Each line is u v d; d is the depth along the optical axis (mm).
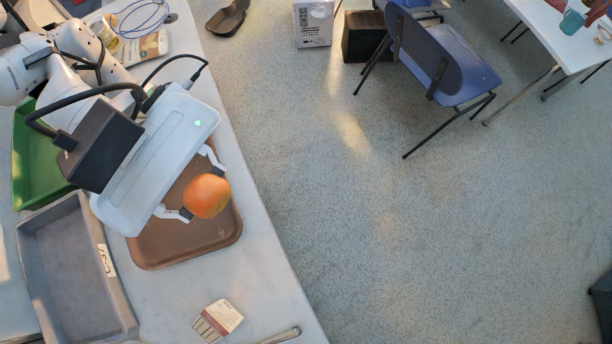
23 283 552
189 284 587
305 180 1430
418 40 829
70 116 244
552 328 1161
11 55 200
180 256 583
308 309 572
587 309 1172
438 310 1236
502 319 1202
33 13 897
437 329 1208
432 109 1535
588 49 823
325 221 1373
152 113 300
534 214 1355
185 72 742
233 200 612
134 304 570
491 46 1680
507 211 1366
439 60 798
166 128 310
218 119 335
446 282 1275
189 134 321
